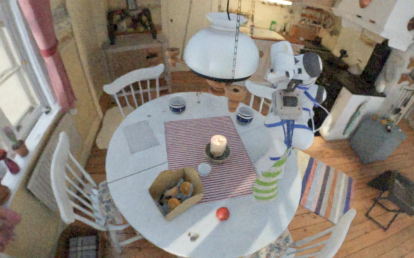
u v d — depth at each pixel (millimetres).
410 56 1491
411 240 1327
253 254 1012
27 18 894
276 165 675
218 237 830
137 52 2866
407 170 2024
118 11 2172
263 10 2844
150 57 3027
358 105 1980
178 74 3482
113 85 1472
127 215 880
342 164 2105
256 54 642
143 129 1316
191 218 894
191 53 643
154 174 1065
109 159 1119
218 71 619
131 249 1390
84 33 2174
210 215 909
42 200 1114
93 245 1317
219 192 1001
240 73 629
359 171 2025
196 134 1306
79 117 1888
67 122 1548
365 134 2067
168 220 868
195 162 1139
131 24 2823
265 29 3036
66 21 1344
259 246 798
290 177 1081
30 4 843
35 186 1059
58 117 1484
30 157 998
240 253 776
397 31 1373
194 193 990
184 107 1424
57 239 1256
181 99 1478
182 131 1320
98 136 2265
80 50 1807
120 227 1110
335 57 2679
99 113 2415
